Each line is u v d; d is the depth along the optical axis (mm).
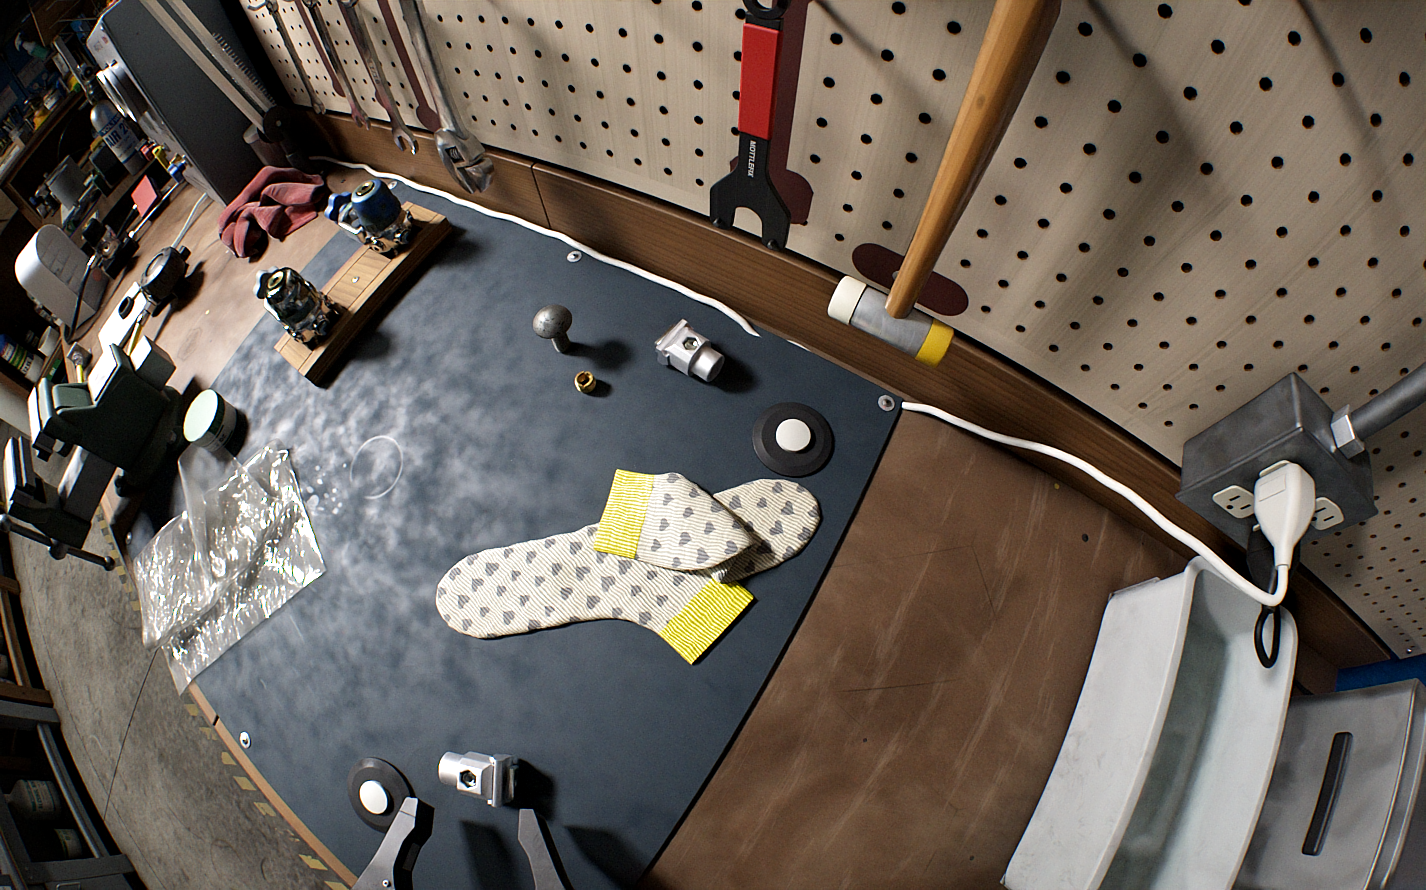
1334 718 146
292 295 354
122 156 621
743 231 365
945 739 299
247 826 845
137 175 685
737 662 323
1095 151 169
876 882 257
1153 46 115
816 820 280
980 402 361
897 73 196
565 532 358
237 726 277
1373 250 90
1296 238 122
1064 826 227
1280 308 150
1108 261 208
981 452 386
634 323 430
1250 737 204
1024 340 286
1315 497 158
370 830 258
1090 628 325
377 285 429
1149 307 210
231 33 365
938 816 276
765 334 426
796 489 368
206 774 889
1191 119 126
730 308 440
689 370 394
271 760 270
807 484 373
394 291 450
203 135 418
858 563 353
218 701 284
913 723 305
